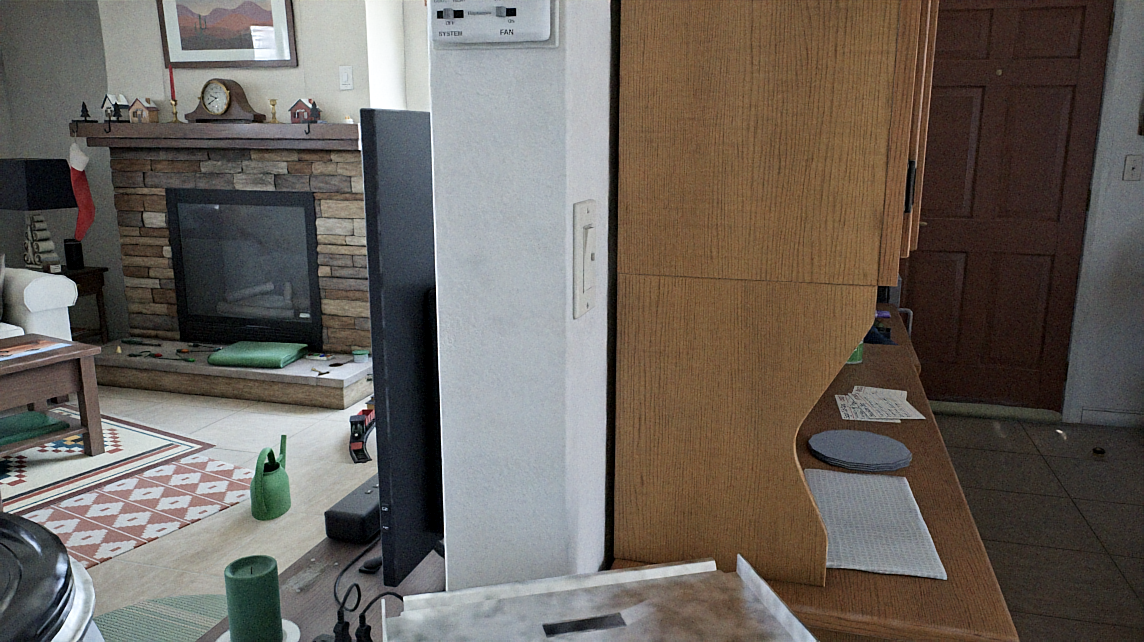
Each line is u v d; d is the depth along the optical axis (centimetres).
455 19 75.6
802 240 88.9
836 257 88.4
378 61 428.3
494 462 87.0
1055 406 404.2
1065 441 377.9
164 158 458.3
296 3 423.1
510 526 88.0
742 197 89.6
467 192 81.7
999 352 406.2
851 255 87.9
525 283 82.0
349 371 422.1
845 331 89.6
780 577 97.2
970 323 406.7
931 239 403.6
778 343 91.7
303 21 424.0
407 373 127.3
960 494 121.5
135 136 437.2
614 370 102.1
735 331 92.7
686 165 90.5
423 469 134.7
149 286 477.7
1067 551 276.9
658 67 89.2
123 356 447.7
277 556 270.3
